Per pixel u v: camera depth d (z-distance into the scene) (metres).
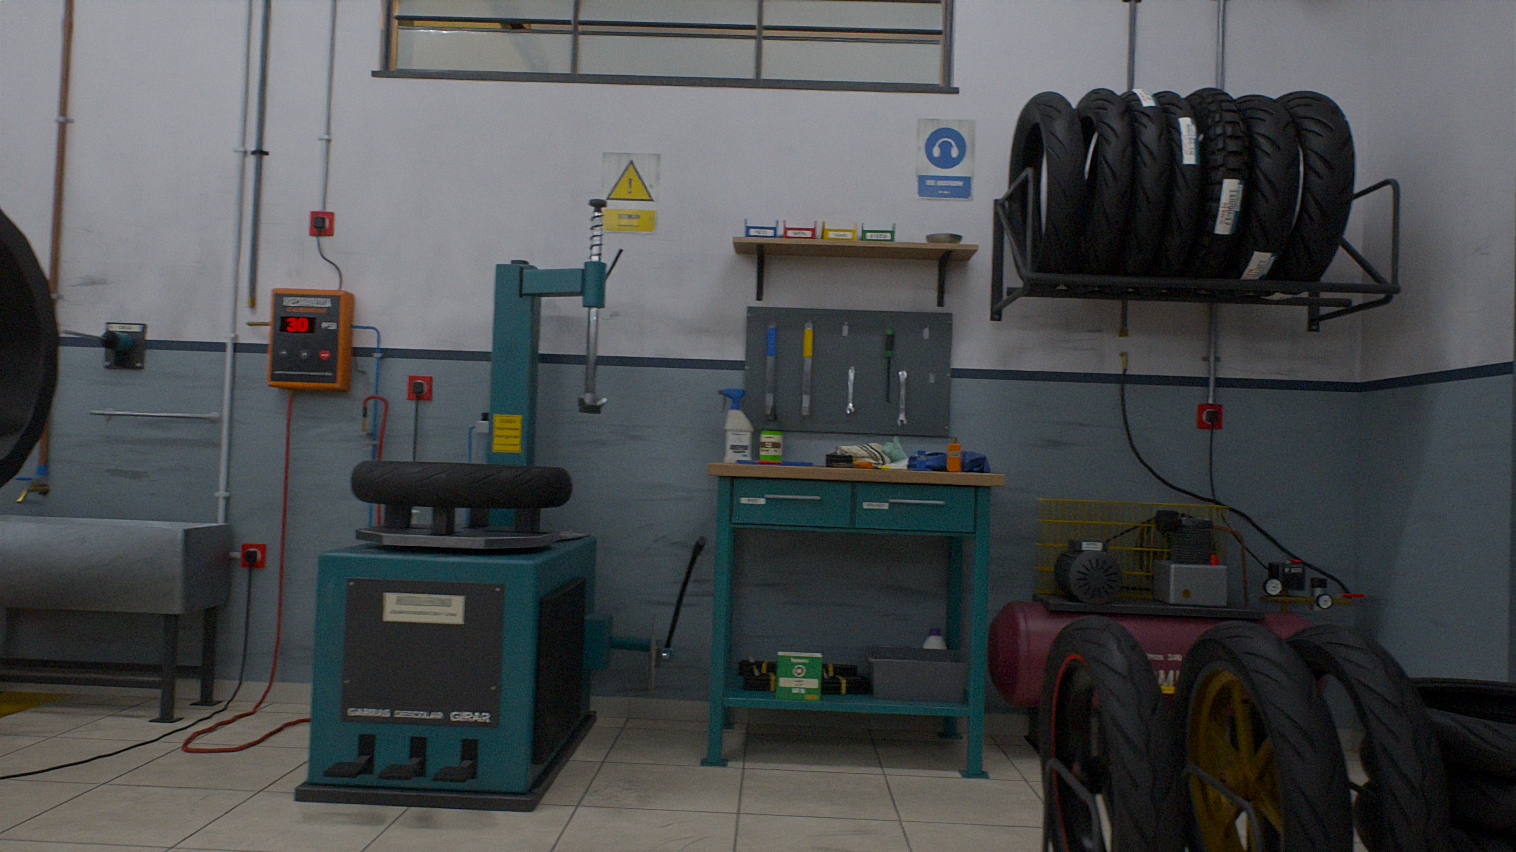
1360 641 1.997
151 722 3.422
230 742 3.227
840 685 3.299
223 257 3.797
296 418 3.773
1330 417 3.682
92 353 3.798
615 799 2.828
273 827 2.526
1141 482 3.692
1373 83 3.667
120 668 3.692
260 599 3.757
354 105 3.801
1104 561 3.359
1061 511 3.696
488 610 2.730
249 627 3.755
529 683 2.727
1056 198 3.097
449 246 3.777
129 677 3.755
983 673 3.167
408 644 2.733
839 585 3.708
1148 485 3.691
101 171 3.817
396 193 3.788
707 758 3.183
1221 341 3.699
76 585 3.441
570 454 3.745
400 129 3.794
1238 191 3.060
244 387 3.781
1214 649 2.115
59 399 3.796
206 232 3.801
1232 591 3.673
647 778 3.024
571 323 3.758
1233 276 3.241
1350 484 3.673
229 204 3.802
